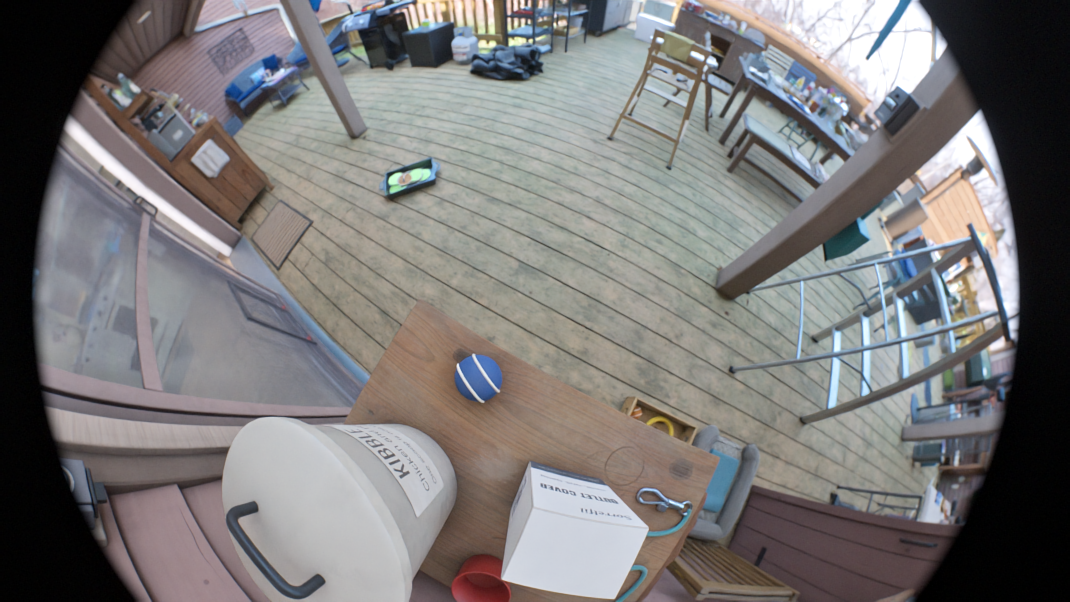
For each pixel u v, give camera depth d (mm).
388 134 1794
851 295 1281
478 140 1703
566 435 346
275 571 66
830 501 721
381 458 187
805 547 392
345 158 1716
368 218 1464
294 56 2395
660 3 3006
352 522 112
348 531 108
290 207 1547
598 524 166
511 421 354
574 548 158
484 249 1368
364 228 1437
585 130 1753
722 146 1807
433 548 276
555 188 1518
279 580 62
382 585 95
